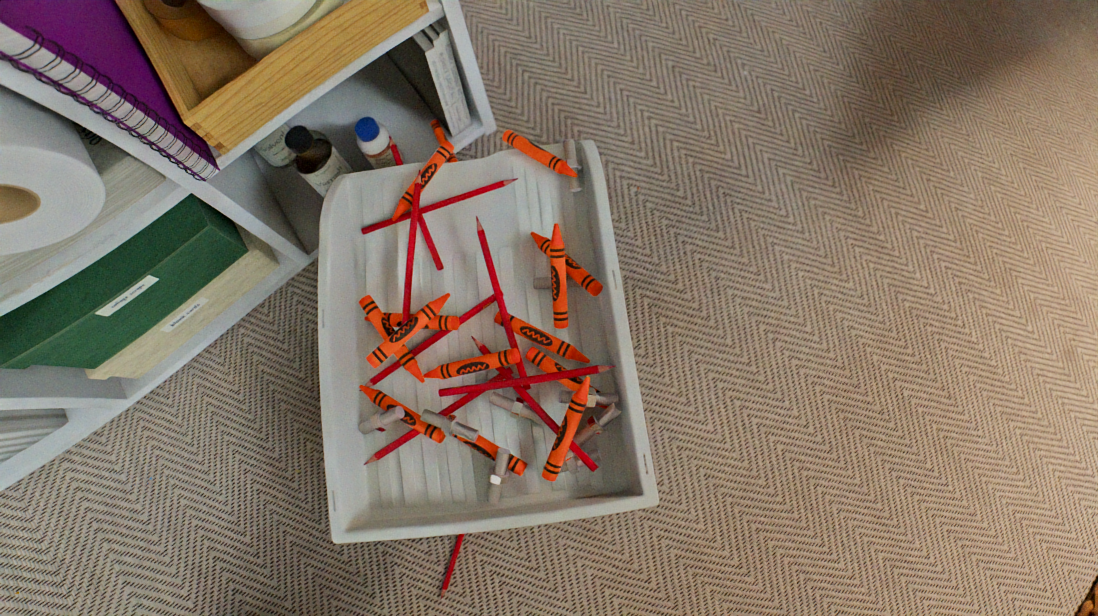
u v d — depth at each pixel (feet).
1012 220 2.982
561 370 1.713
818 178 2.948
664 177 2.869
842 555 2.291
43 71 1.054
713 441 2.439
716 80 3.108
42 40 1.035
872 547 2.310
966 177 3.050
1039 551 2.334
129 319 1.895
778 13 3.336
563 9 3.201
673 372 2.534
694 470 2.387
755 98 3.089
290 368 2.362
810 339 2.640
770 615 2.177
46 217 1.271
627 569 2.211
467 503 1.587
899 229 2.888
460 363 1.672
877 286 2.763
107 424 2.167
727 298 2.677
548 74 3.029
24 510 2.026
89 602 1.934
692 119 3.004
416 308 1.779
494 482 1.550
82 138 1.462
